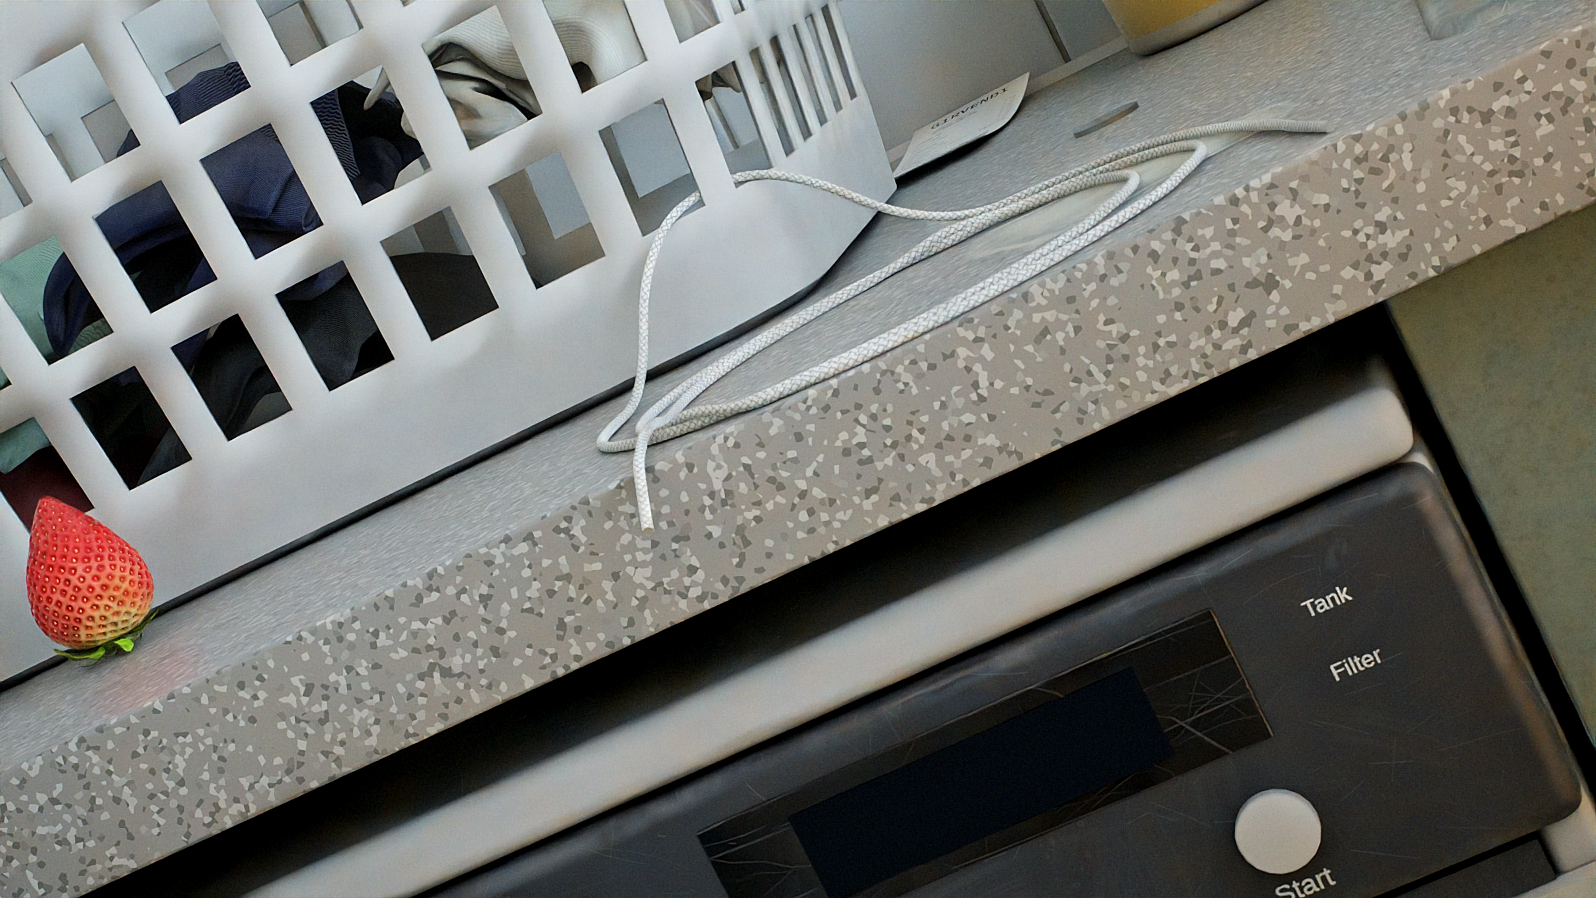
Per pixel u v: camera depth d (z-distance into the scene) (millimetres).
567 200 1408
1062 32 1356
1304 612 782
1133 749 796
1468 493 881
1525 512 795
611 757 822
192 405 997
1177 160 856
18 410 1004
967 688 800
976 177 1106
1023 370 766
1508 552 798
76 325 1032
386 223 970
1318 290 750
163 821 830
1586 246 777
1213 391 866
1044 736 799
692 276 968
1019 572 793
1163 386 761
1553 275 780
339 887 843
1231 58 1068
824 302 926
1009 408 768
